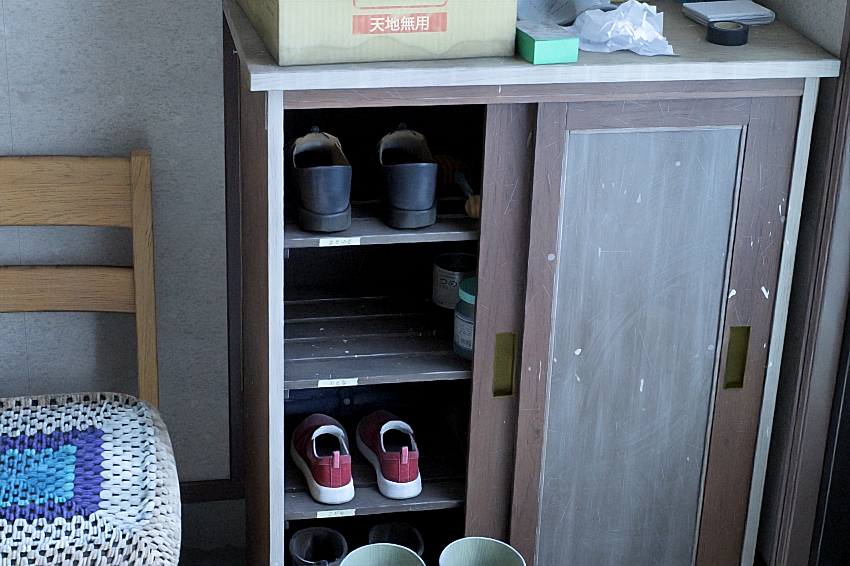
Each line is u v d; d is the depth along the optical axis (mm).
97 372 2406
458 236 2048
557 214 2020
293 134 2269
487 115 1970
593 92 1959
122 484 2021
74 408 2188
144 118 2266
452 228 2056
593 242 2054
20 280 2256
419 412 2431
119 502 1985
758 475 2232
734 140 2035
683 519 2253
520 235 2043
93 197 2238
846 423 2156
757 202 2068
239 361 2431
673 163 2031
